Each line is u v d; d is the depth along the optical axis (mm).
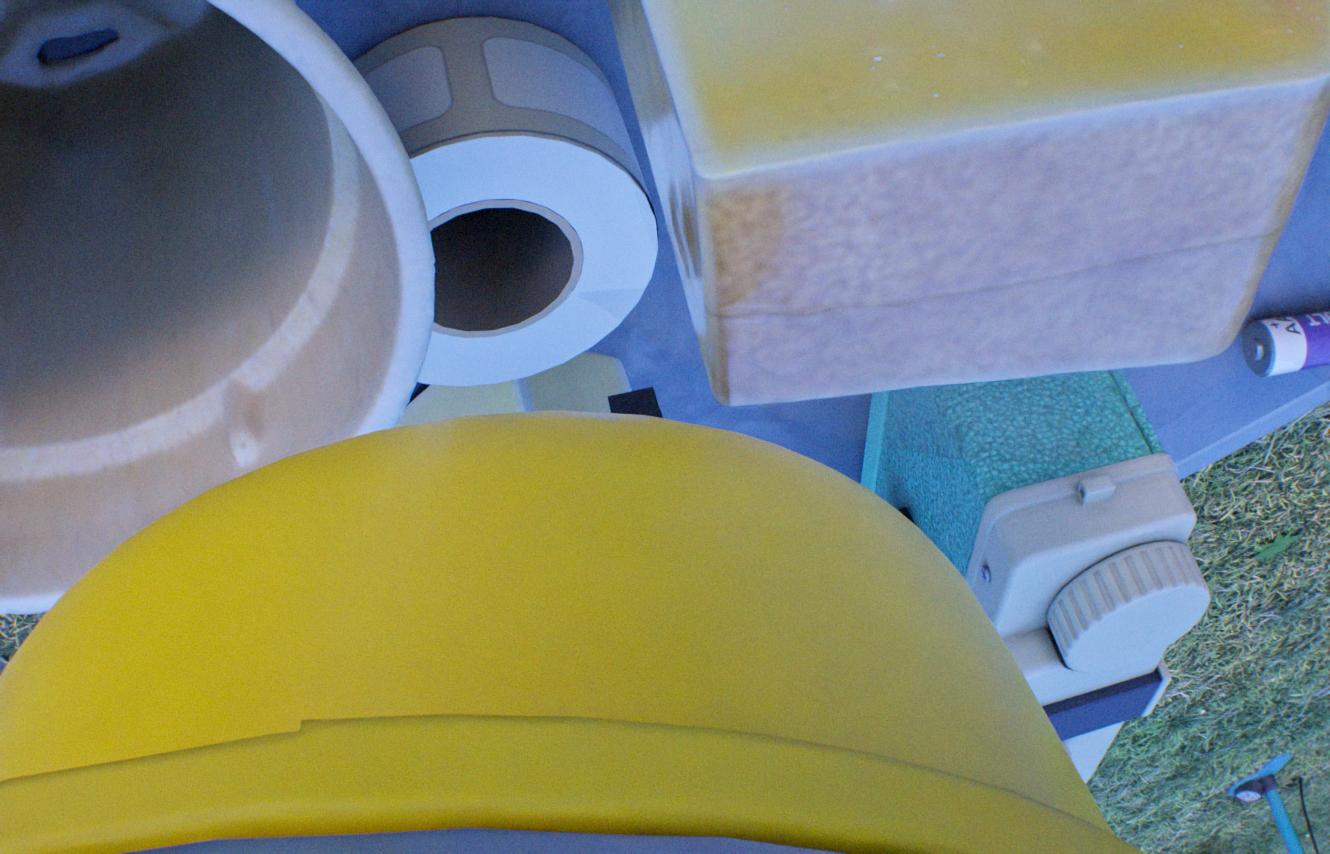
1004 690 69
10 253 165
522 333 212
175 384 155
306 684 58
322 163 138
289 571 67
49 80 180
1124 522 231
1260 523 1833
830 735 56
